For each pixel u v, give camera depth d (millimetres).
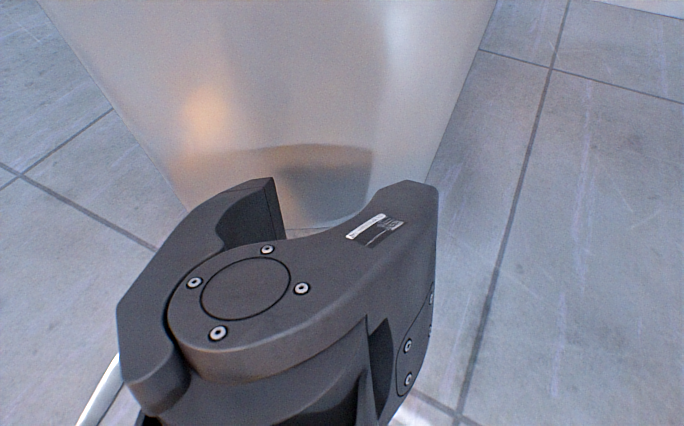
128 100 168
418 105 183
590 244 279
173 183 225
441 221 290
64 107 368
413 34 149
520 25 481
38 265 262
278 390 82
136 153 330
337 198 248
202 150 198
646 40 462
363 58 156
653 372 224
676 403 214
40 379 217
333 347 91
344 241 110
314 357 89
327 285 93
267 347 81
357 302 93
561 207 300
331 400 84
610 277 263
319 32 144
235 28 140
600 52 444
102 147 334
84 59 150
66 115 360
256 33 142
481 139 348
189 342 81
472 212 296
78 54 149
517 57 434
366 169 224
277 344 81
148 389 76
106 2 129
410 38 150
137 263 264
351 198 250
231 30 140
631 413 211
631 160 334
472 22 148
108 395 211
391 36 149
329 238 112
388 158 217
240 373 83
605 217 295
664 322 243
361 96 174
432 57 160
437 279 260
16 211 290
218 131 186
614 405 213
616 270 266
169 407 81
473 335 236
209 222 130
